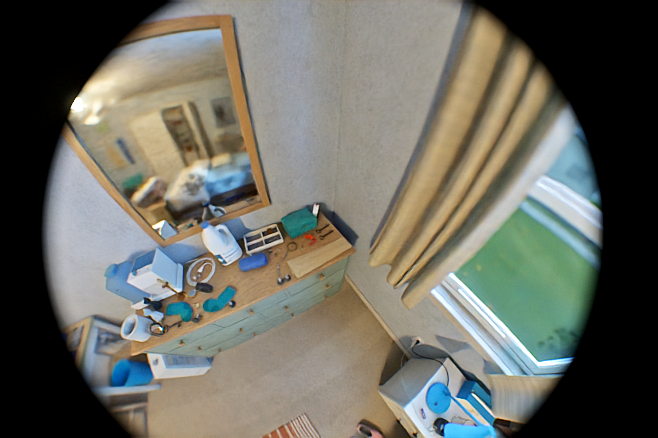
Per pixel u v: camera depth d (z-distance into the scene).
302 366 1.057
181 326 0.546
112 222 0.431
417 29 0.256
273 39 0.370
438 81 0.312
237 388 0.886
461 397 0.449
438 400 0.476
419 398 0.511
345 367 1.052
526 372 0.306
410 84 0.385
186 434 0.558
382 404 0.831
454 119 0.252
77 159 0.234
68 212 0.275
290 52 0.431
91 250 0.404
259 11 0.277
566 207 0.187
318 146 0.832
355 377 0.993
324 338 1.226
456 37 0.202
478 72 0.170
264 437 0.653
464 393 0.455
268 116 0.587
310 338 1.224
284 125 0.653
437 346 0.733
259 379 0.959
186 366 0.728
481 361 0.470
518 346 0.353
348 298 1.495
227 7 0.229
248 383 0.926
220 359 1.028
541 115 0.138
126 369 0.667
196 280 0.725
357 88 0.569
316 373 1.020
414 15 0.232
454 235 0.447
